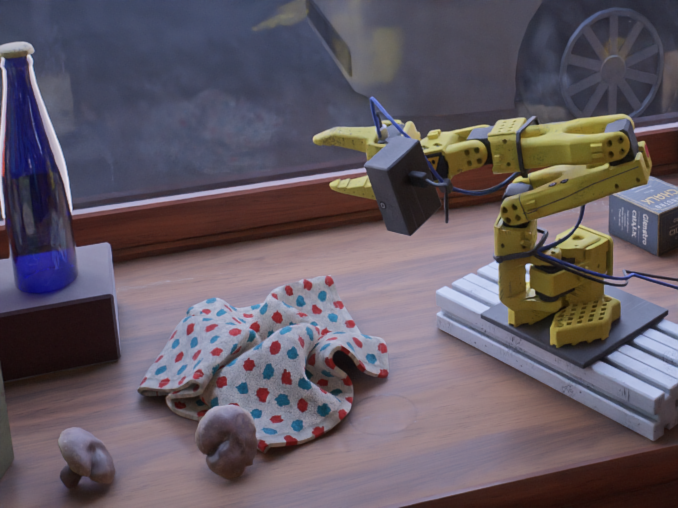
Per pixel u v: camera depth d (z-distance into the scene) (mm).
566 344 1090
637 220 1379
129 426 1078
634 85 4360
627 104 4374
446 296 1200
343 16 4476
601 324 1090
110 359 1182
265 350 1081
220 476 1003
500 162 1059
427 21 4125
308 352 1107
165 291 1325
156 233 1406
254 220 1438
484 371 1143
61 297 1162
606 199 1524
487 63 4204
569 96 4279
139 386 1115
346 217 1476
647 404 1020
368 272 1351
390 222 1019
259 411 1060
